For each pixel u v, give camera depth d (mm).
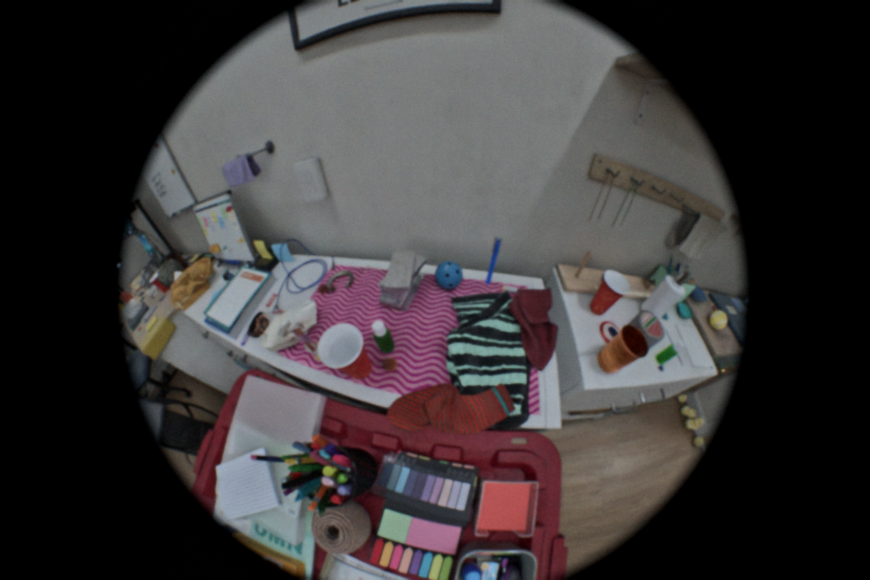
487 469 255
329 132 388
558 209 456
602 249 504
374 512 206
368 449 283
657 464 541
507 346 392
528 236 537
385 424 300
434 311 477
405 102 331
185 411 762
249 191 526
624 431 735
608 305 406
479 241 582
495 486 217
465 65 258
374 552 153
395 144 408
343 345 356
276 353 403
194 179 471
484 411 299
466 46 227
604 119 263
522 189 442
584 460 692
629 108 223
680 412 682
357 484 172
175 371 864
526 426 299
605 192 383
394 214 558
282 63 239
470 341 364
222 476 173
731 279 372
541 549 138
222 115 308
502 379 343
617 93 212
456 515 195
